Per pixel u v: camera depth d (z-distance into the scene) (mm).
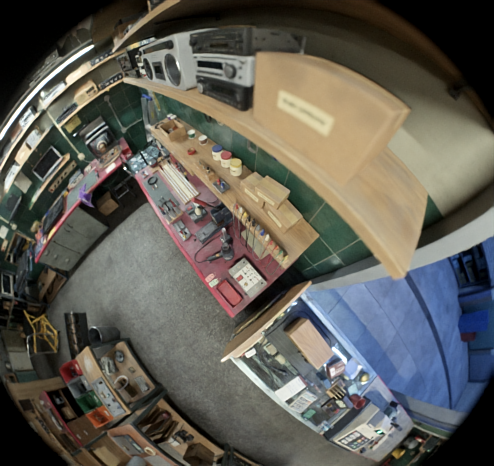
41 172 857
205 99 284
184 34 144
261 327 757
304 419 663
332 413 654
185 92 308
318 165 212
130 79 496
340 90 105
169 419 1075
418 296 1778
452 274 1864
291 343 856
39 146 652
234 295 1012
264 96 188
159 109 1188
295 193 702
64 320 1549
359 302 1793
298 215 695
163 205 1212
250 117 252
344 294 1831
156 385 1347
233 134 741
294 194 713
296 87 141
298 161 215
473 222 98
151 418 950
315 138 183
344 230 590
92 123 1110
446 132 98
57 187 1280
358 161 154
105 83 759
